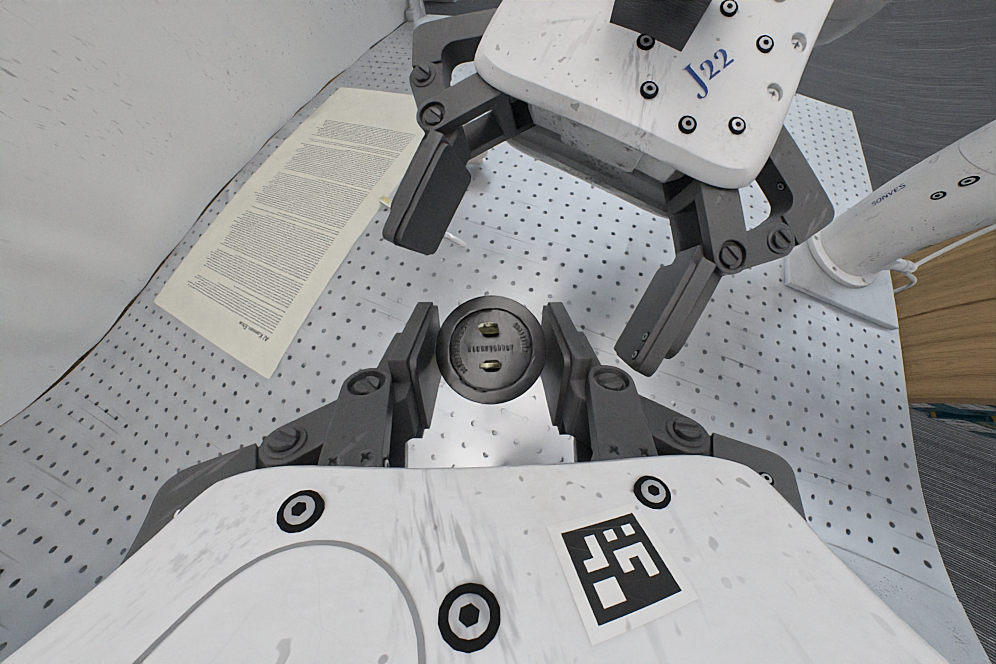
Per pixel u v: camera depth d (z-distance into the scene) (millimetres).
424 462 290
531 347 102
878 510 247
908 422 278
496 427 301
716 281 85
